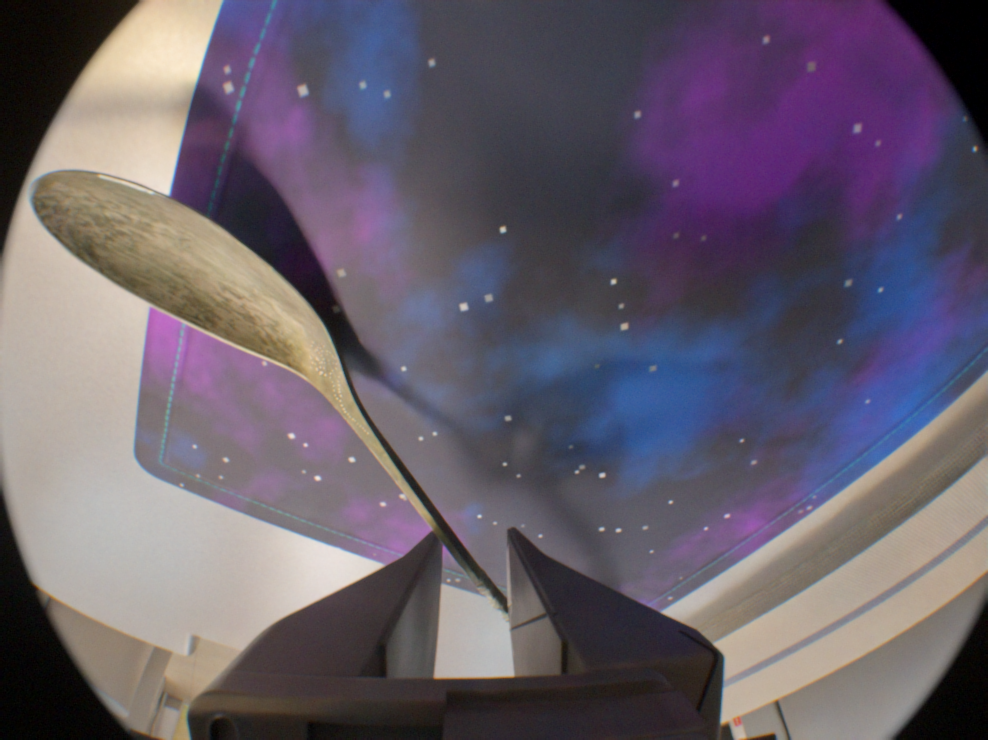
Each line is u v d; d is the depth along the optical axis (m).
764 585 0.186
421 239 0.096
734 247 0.097
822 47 0.073
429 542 0.115
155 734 2.851
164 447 0.132
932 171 0.085
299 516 0.150
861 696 0.286
